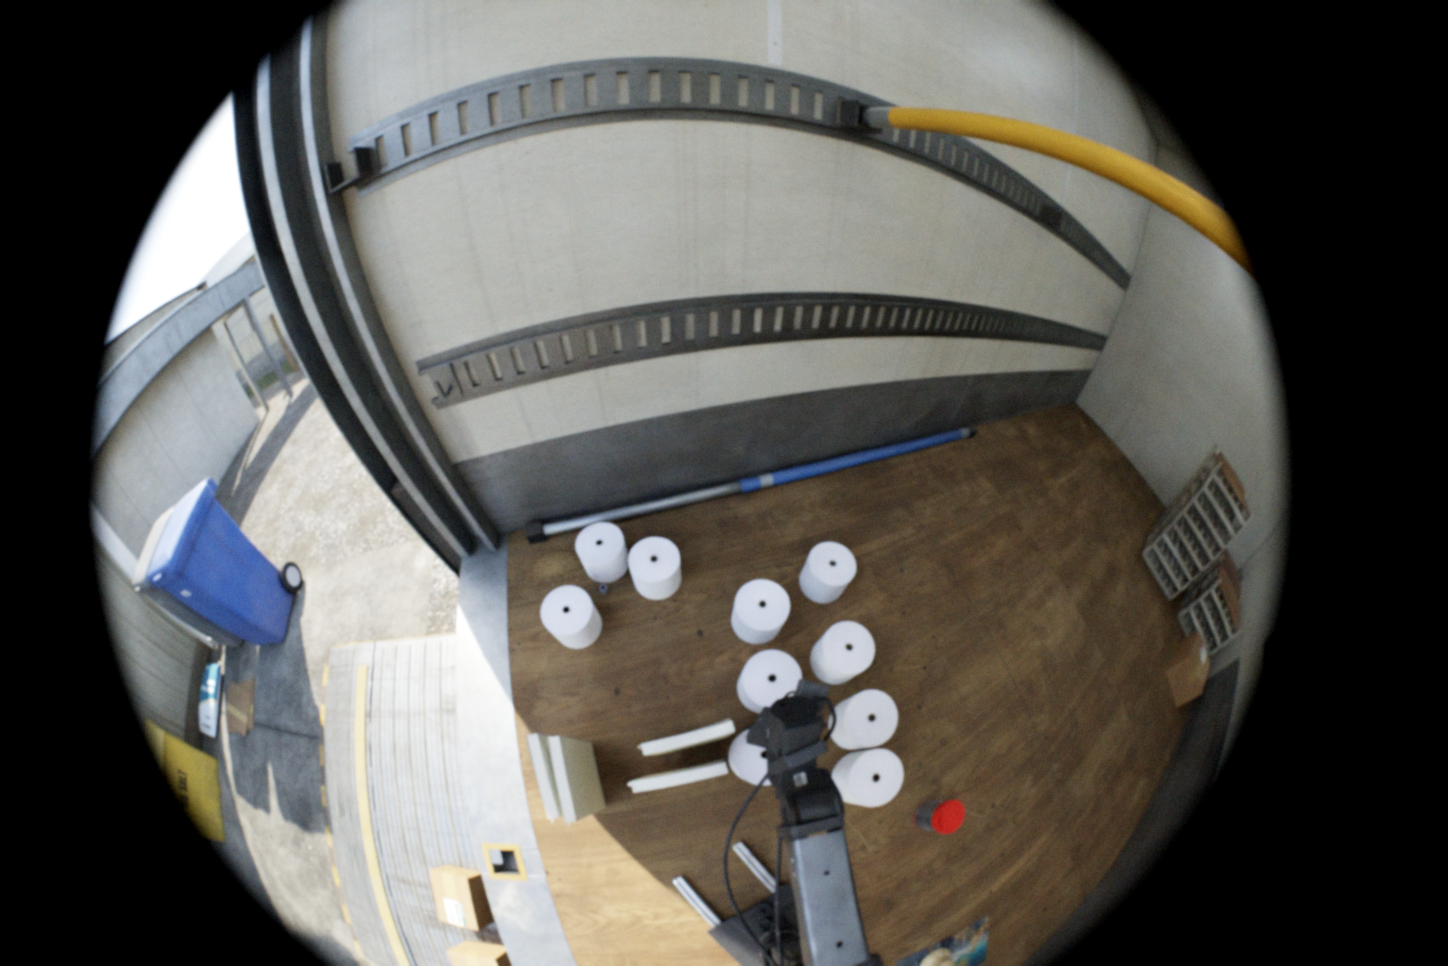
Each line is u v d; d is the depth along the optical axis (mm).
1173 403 771
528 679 718
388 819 650
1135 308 877
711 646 784
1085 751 404
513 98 295
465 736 603
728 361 804
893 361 931
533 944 269
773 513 1039
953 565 886
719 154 464
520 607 842
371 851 510
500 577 898
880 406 1054
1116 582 728
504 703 672
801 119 416
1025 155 435
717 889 408
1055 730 489
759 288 687
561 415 782
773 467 1122
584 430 831
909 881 351
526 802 521
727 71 334
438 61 191
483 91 266
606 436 859
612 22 235
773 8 233
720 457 1023
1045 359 1139
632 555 840
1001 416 1353
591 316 638
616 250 560
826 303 733
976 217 606
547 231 496
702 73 333
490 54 221
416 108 240
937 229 632
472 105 277
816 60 324
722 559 941
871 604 832
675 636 802
